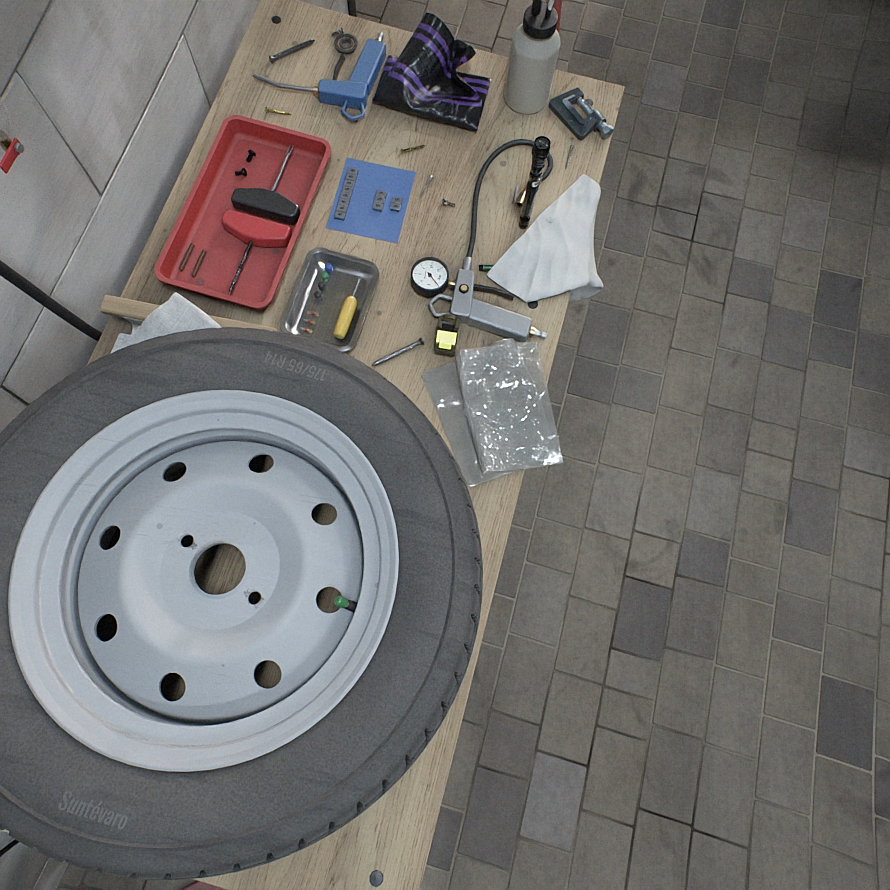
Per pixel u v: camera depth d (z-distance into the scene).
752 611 1.781
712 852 1.610
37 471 0.768
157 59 1.057
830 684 1.734
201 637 0.755
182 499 0.793
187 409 0.807
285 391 0.811
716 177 2.195
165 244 1.023
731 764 1.668
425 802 0.836
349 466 0.795
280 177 1.101
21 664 0.709
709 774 1.659
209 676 0.738
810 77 2.328
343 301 1.038
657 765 1.660
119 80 0.985
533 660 1.722
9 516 0.752
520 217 1.074
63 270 0.971
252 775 0.684
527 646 1.731
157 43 1.049
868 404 1.973
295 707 0.724
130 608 0.751
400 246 1.074
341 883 0.807
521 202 1.091
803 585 1.807
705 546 1.828
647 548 1.820
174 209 1.077
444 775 0.845
